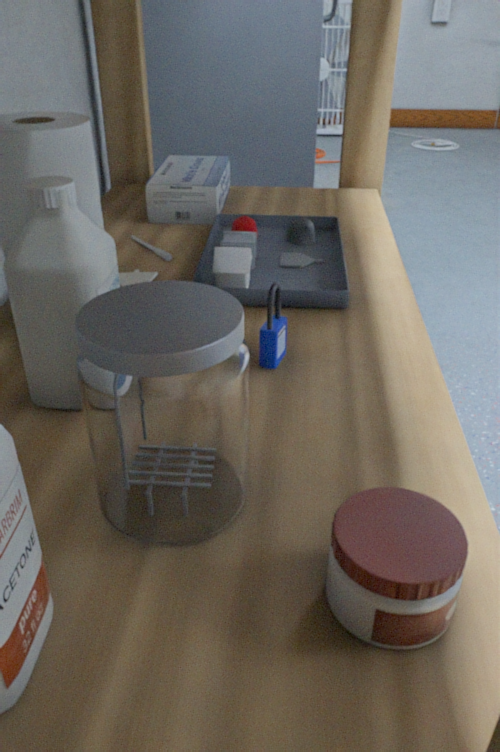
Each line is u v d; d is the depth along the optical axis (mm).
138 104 1216
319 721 356
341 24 2661
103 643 397
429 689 372
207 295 452
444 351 1199
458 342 1229
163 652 392
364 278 886
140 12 1157
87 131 645
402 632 382
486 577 442
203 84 1388
